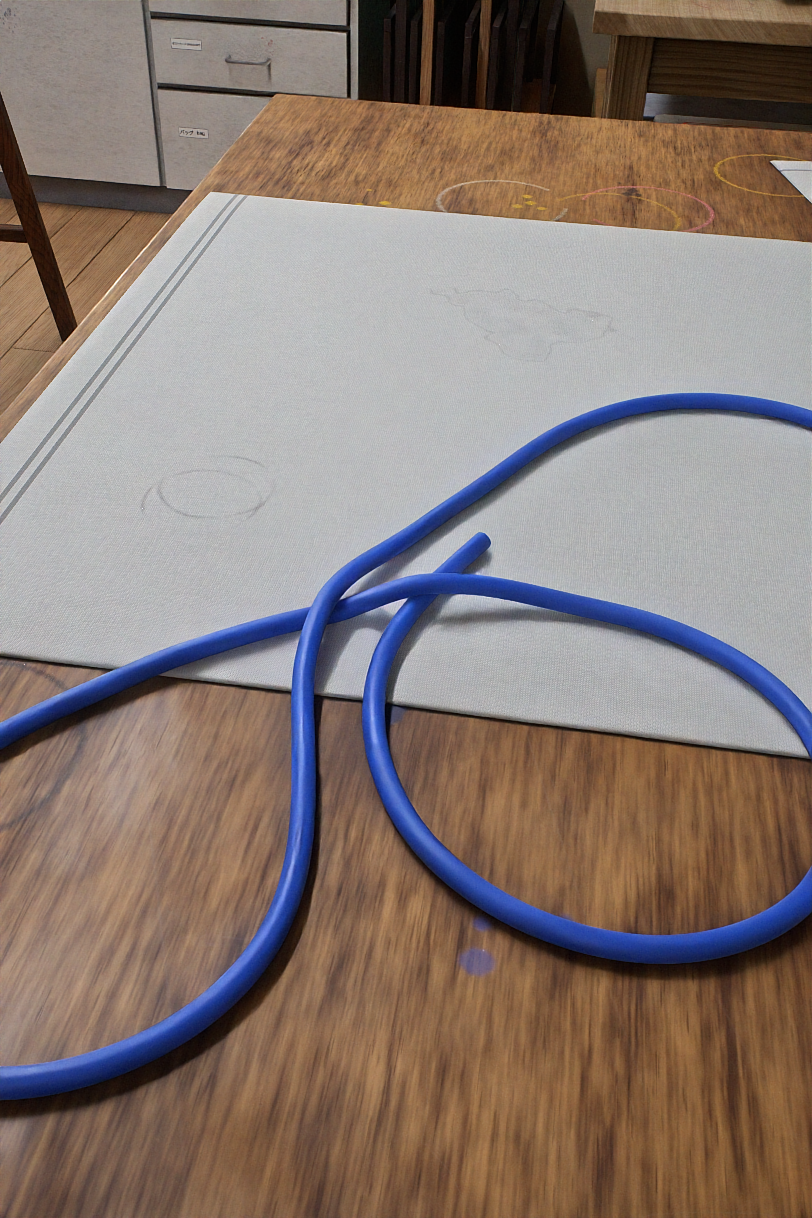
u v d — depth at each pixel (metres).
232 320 0.647
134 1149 0.292
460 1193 0.286
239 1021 0.319
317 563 0.477
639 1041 0.318
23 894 0.350
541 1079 0.309
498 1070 0.311
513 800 0.384
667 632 0.441
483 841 0.370
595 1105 0.304
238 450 0.542
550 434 0.547
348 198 0.803
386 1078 0.308
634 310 0.672
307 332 0.639
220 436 0.551
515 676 0.428
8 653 0.431
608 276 0.708
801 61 1.455
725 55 1.463
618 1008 0.326
